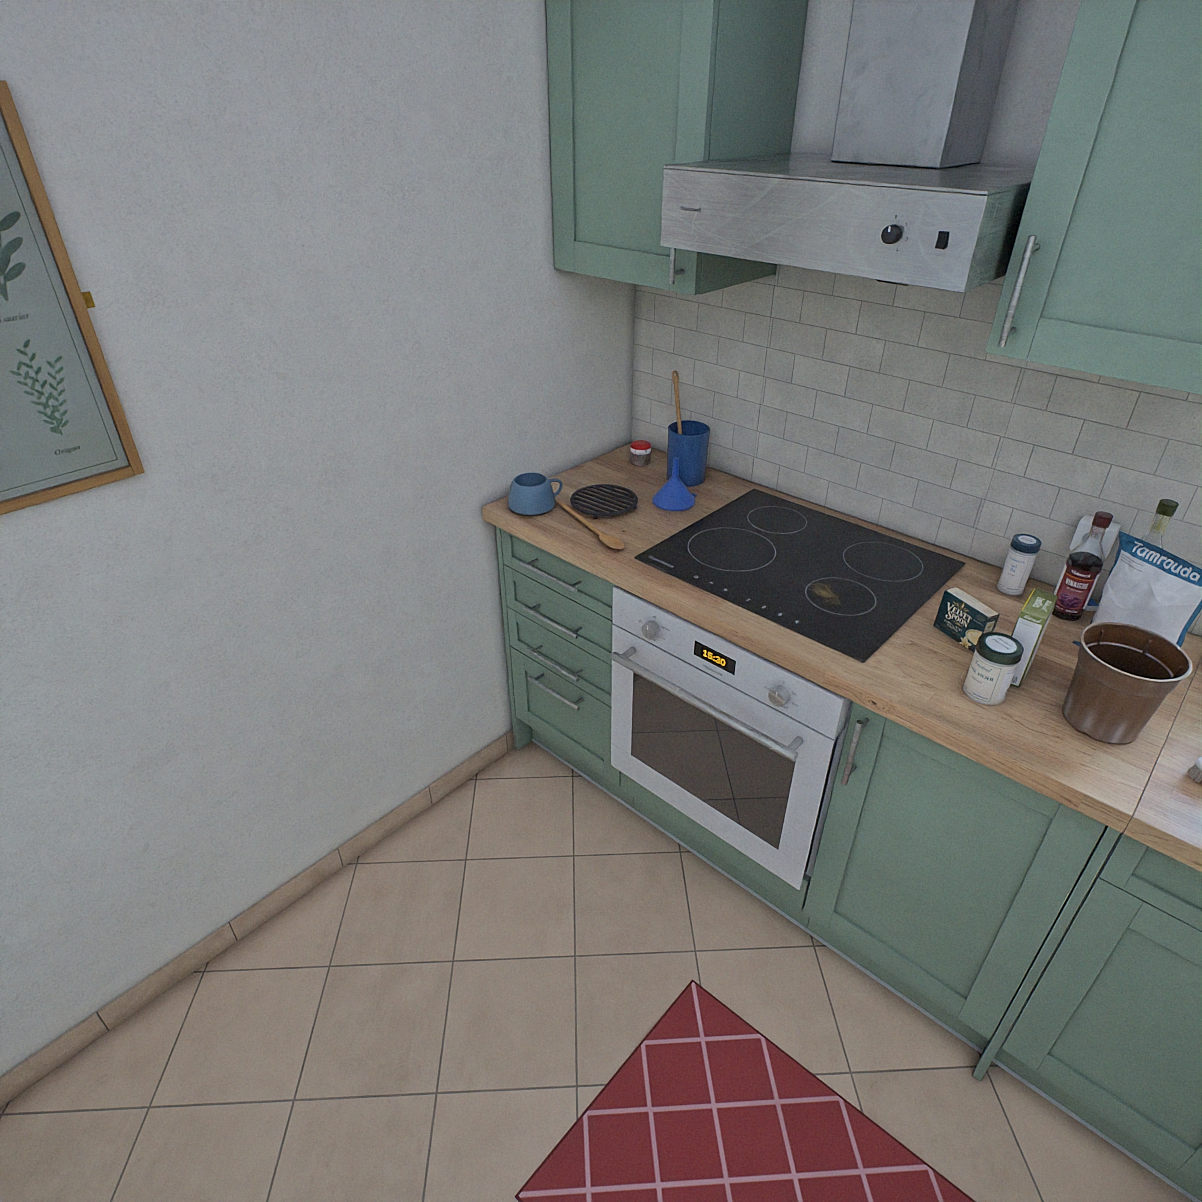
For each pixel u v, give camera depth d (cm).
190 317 136.7
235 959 195.3
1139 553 140.5
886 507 194.1
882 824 161.5
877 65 138.9
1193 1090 137.4
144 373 134.6
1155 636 132.2
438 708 224.5
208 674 165.7
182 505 148.1
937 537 188.2
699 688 175.5
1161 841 117.8
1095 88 110.0
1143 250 114.5
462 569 210.4
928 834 154.3
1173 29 102.9
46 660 140.5
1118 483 157.1
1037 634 137.5
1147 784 124.8
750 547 186.8
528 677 224.7
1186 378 116.7
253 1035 179.8
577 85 168.1
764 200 134.1
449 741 233.9
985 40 133.4
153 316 132.3
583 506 202.7
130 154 121.5
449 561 205.6
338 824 212.1
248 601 166.2
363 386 167.1
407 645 205.9
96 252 123.0
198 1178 156.3
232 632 166.1
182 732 166.3
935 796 149.2
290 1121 165.0
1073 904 137.4
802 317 188.4
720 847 202.4
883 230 121.4
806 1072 173.3
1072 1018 148.9
